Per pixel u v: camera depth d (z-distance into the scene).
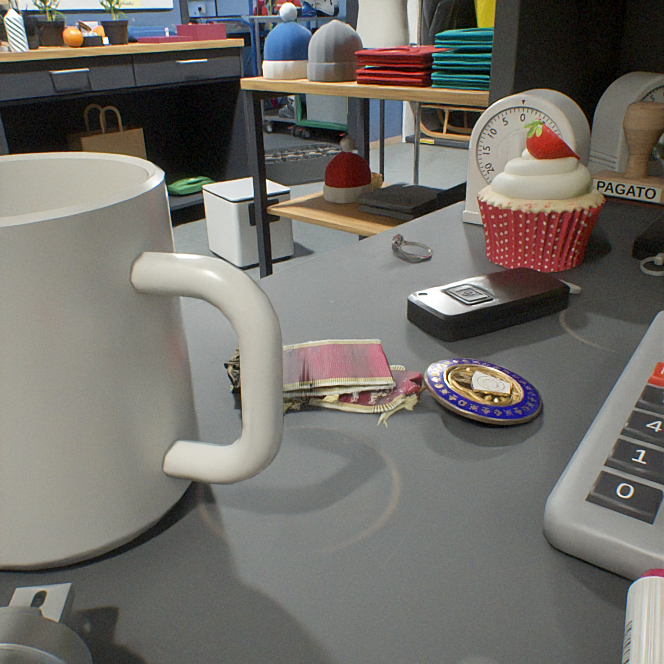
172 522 0.193
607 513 0.173
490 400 0.238
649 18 0.580
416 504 0.197
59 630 0.130
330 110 5.662
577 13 0.522
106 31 3.006
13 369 0.148
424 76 1.957
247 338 0.153
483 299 0.303
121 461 0.171
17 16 2.617
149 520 0.184
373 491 0.203
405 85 2.008
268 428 0.164
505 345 0.289
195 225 3.544
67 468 0.162
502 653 0.151
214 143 3.863
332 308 0.330
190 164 4.085
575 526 0.171
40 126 3.357
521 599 0.164
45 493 0.163
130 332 0.162
